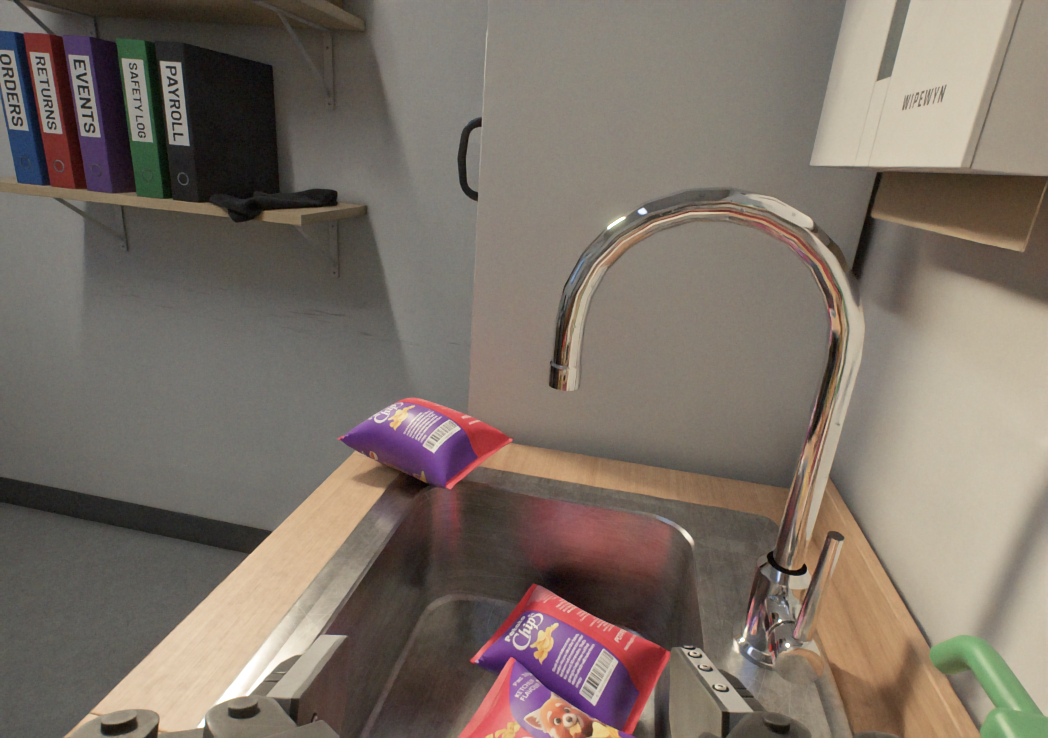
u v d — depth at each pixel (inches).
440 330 57.97
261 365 63.18
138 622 60.52
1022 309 15.29
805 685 17.41
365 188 54.93
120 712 3.90
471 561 27.43
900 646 16.86
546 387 30.32
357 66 51.64
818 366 27.40
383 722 21.47
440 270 56.04
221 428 66.83
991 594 14.96
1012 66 10.44
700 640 19.25
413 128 52.39
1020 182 12.62
